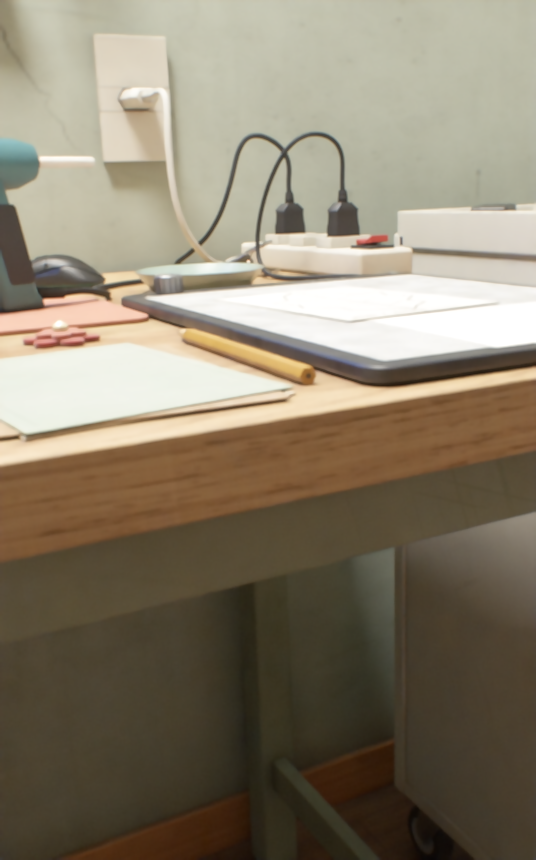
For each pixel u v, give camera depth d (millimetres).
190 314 523
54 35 890
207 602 1113
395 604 1071
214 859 1177
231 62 979
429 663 1034
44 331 495
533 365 386
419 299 541
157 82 937
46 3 880
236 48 978
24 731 1037
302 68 1018
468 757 995
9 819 1052
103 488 289
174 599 364
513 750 923
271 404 333
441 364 359
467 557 941
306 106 1031
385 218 1112
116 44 910
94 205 944
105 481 289
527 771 909
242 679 1163
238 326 468
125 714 1094
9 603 332
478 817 996
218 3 958
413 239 933
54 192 922
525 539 858
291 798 1074
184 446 299
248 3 973
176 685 1118
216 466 306
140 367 398
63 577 339
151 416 314
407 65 1080
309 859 1171
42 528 282
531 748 898
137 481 294
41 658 1027
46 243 930
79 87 911
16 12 869
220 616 1126
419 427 343
